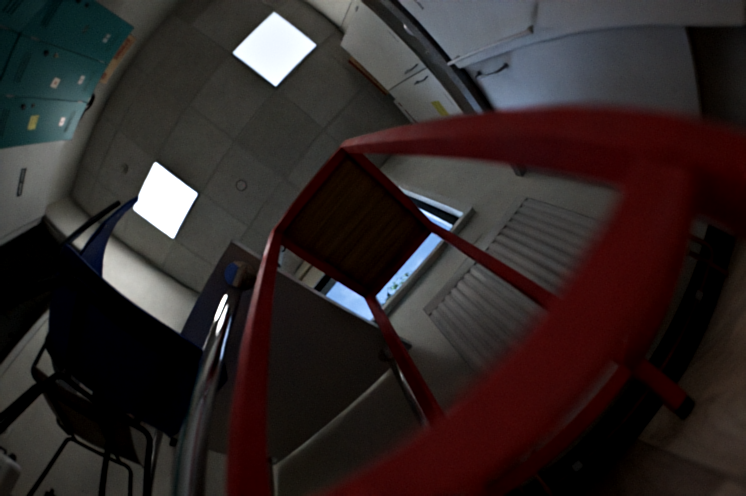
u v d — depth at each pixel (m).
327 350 0.773
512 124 0.108
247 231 2.293
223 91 1.711
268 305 0.309
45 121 0.441
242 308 0.625
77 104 0.664
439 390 0.725
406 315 1.045
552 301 0.056
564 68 0.415
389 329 0.590
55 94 0.415
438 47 0.651
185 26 1.282
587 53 0.325
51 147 0.731
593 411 0.208
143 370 0.334
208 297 0.580
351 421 0.897
